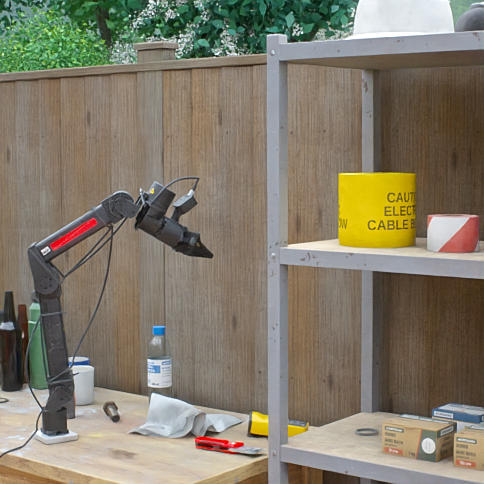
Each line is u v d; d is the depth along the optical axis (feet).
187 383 10.371
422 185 8.729
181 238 8.953
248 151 9.756
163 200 8.837
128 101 10.591
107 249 10.895
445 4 7.726
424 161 8.704
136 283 10.689
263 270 9.730
